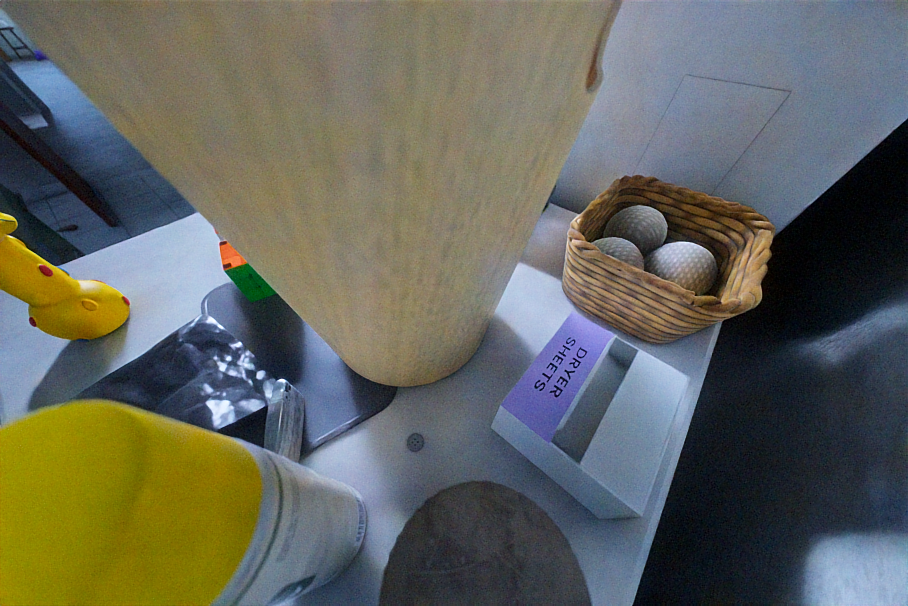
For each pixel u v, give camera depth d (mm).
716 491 384
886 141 546
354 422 257
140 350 304
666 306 258
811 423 321
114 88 74
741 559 296
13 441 63
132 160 2708
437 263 129
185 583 67
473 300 176
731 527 330
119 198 2281
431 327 181
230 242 136
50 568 50
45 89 4102
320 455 241
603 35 137
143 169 2596
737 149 333
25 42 5330
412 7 58
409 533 129
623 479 181
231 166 85
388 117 74
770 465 334
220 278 373
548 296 359
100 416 67
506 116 85
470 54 68
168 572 62
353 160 82
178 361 287
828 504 257
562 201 515
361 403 268
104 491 58
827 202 605
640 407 210
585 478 189
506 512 135
